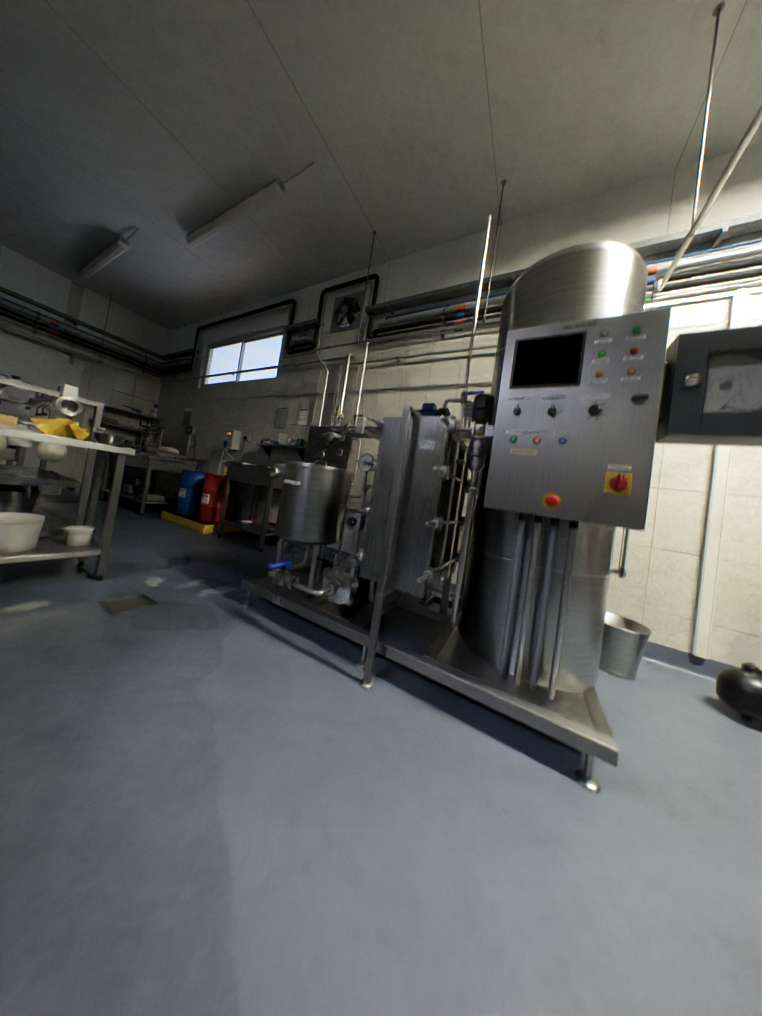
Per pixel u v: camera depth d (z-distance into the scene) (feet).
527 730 3.417
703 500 5.628
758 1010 1.600
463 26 4.874
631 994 1.590
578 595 3.565
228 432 13.013
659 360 2.850
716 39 4.332
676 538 5.762
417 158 6.869
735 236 5.737
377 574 4.168
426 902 1.833
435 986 1.521
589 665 3.617
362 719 3.216
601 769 3.026
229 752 2.615
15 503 6.570
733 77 4.987
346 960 1.562
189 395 15.955
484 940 1.708
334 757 2.717
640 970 1.682
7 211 10.346
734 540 5.374
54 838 1.873
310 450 10.159
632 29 4.658
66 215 10.131
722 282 5.696
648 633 4.831
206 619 4.828
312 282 11.673
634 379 2.930
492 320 6.865
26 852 1.790
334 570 4.775
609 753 2.730
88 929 1.538
